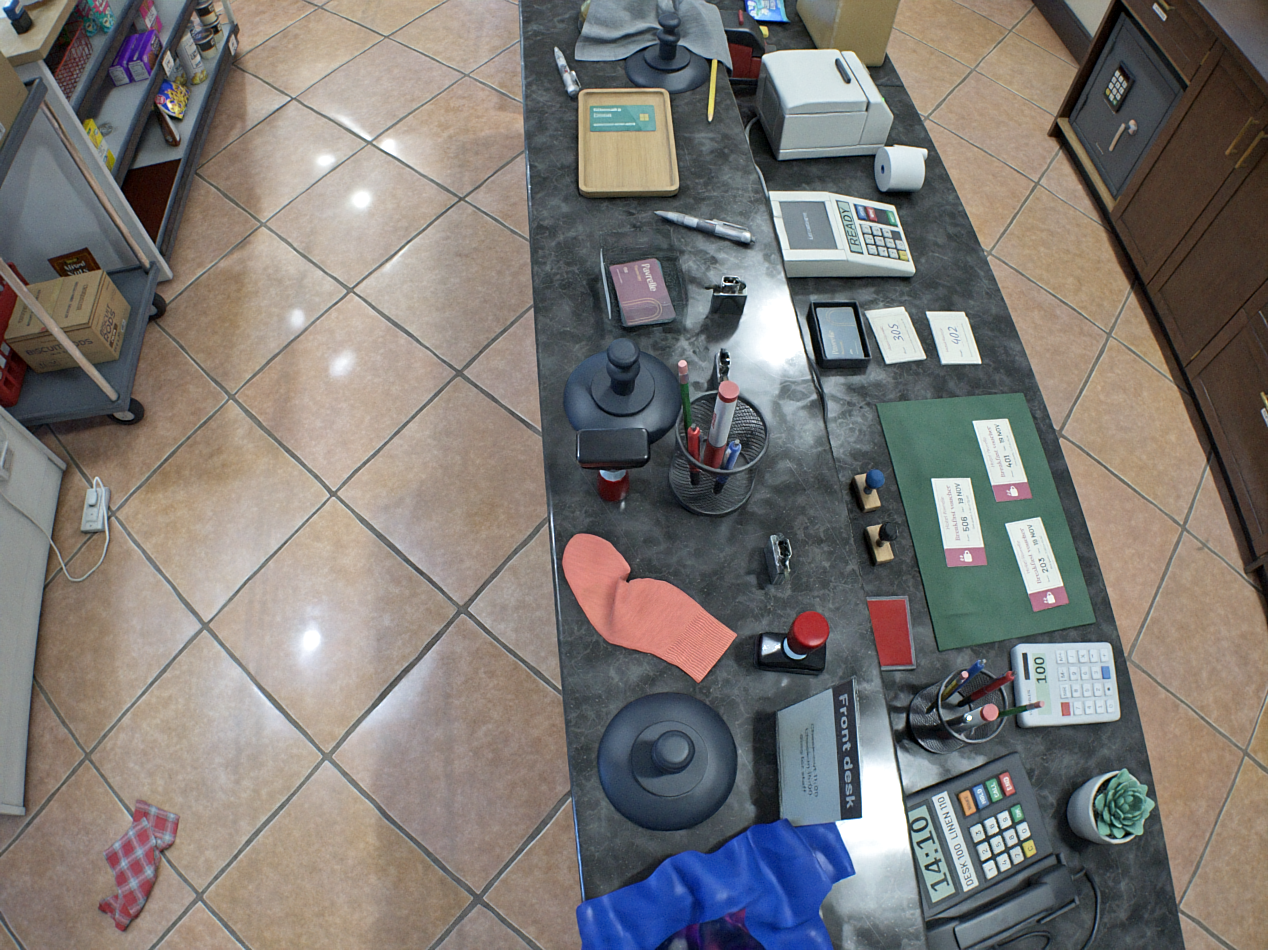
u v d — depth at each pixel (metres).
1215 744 1.664
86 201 1.860
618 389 0.792
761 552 0.757
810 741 0.618
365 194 2.376
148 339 2.139
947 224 1.214
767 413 0.823
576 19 1.121
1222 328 1.864
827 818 0.571
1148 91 2.023
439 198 2.365
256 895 1.518
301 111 2.567
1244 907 1.484
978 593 0.946
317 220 2.330
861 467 1.022
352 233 2.304
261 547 1.870
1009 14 2.962
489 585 1.842
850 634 0.723
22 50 1.419
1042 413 1.064
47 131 1.625
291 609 1.805
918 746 0.869
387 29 2.780
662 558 0.754
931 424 1.048
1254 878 1.512
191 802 1.598
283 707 1.706
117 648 1.744
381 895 1.536
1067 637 0.923
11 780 1.524
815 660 0.689
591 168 0.965
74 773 1.605
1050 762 0.856
